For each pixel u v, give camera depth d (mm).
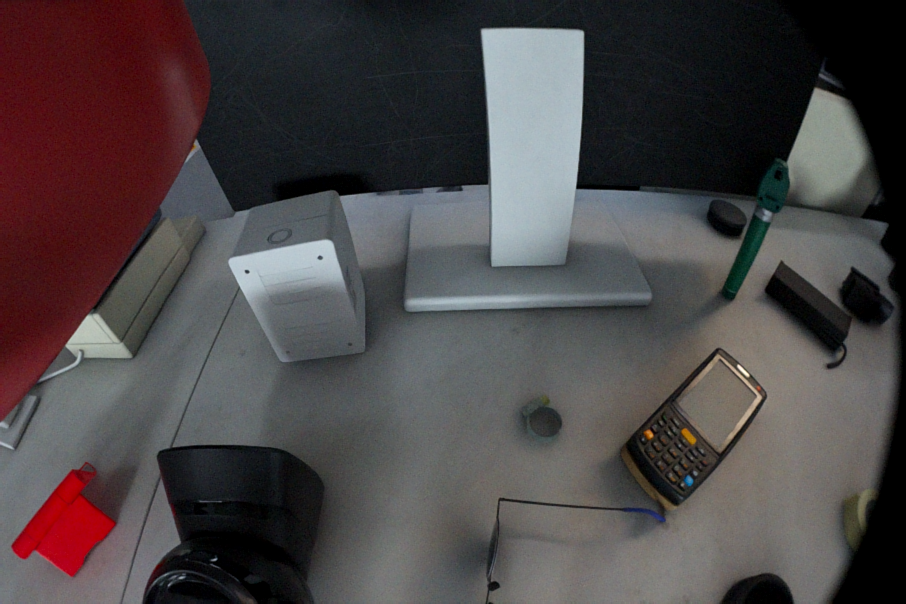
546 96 256
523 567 226
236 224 603
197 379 400
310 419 342
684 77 215
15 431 390
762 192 230
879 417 170
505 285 376
